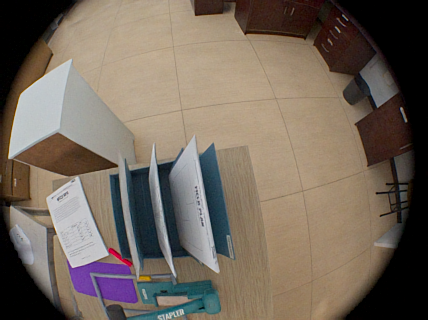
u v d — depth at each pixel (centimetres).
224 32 168.0
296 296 109.6
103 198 54.3
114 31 174.4
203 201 26.9
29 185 129.3
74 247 48.5
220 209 37.2
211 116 143.2
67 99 52.4
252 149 137.3
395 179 126.2
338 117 145.2
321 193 129.3
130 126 141.7
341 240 119.4
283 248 120.3
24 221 52.9
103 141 81.8
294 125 142.2
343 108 148.0
